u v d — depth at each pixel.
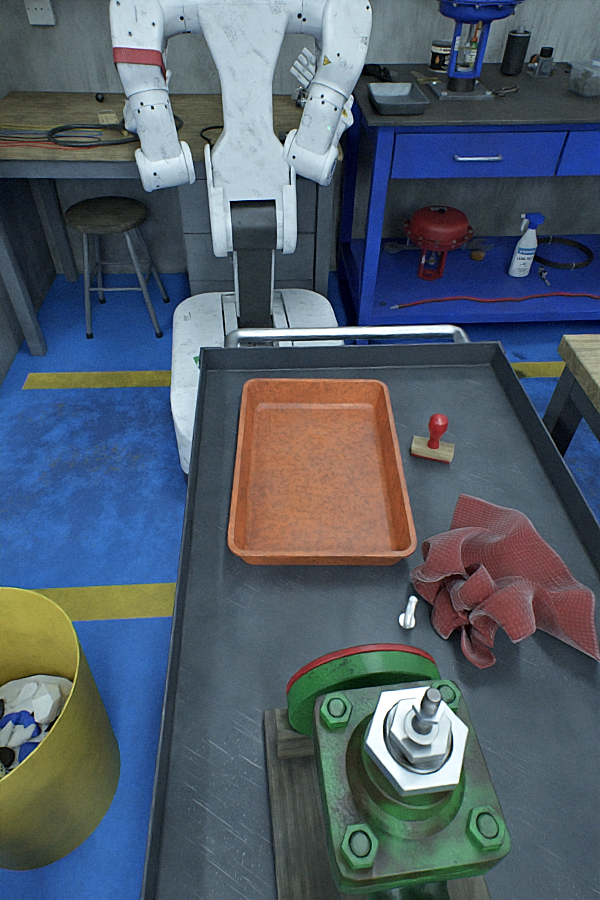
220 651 0.556
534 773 0.485
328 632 0.572
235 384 0.858
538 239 2.636
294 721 0.419
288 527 0.664
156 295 2.634
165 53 1.321
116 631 1.442
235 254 1.582
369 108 1.791
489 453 0.759
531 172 1.862
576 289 2.358
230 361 0.870
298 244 2.022
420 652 0.407
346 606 0.593
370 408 0.817
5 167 1.803
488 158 1.792
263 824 0.456
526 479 0.726
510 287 2.365
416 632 0.574
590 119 1.726
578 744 0.502
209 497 0.697
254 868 0.436
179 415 1.556
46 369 2.217
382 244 2.640
